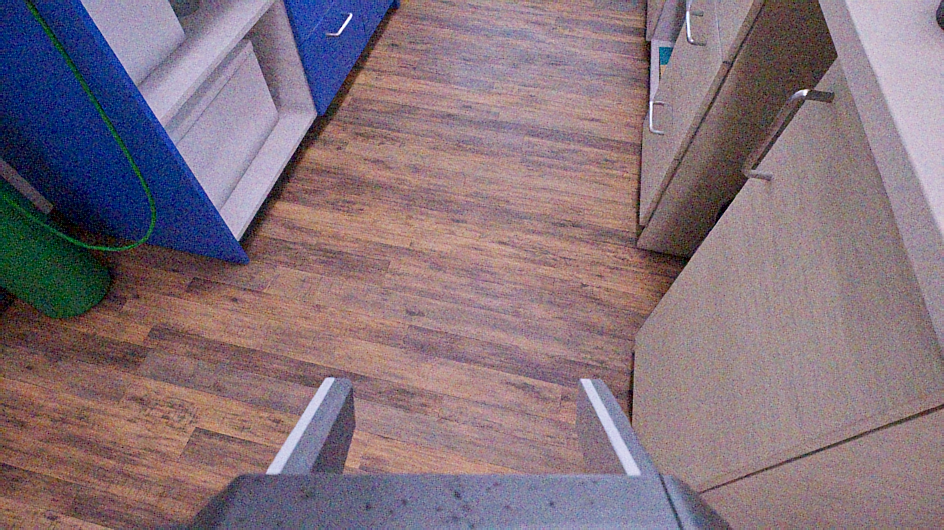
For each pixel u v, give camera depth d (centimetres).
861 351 41.8
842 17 50.5
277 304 130.2
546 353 123.5
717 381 68.0
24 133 107.9
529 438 111.5
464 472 107.2
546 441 111.2
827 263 48.8
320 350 122.9
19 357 120.5
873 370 40.0
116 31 95.8
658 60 178.2
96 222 137.0
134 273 135.0
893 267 40.1
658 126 136.9
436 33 204.9
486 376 119.8
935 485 47.5
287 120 156.1
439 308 130.3
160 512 101.7
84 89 87.1
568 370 121.0
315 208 149.4
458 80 186.9
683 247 138.1
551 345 124.8
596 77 189.4
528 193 154.4
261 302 130.5
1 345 122.3
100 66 84.8
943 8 47.4
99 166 112.0
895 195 38.1
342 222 146.4
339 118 173.2
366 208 149.7
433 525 8.6
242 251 133.6
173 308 129.0
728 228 74.8
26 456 107.5
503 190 154.9
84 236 141.9
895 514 57.7
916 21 48.3
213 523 8.7
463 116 175.0
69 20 77.7
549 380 119.5
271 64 145.9
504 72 190.2
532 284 135.1
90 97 88.4
